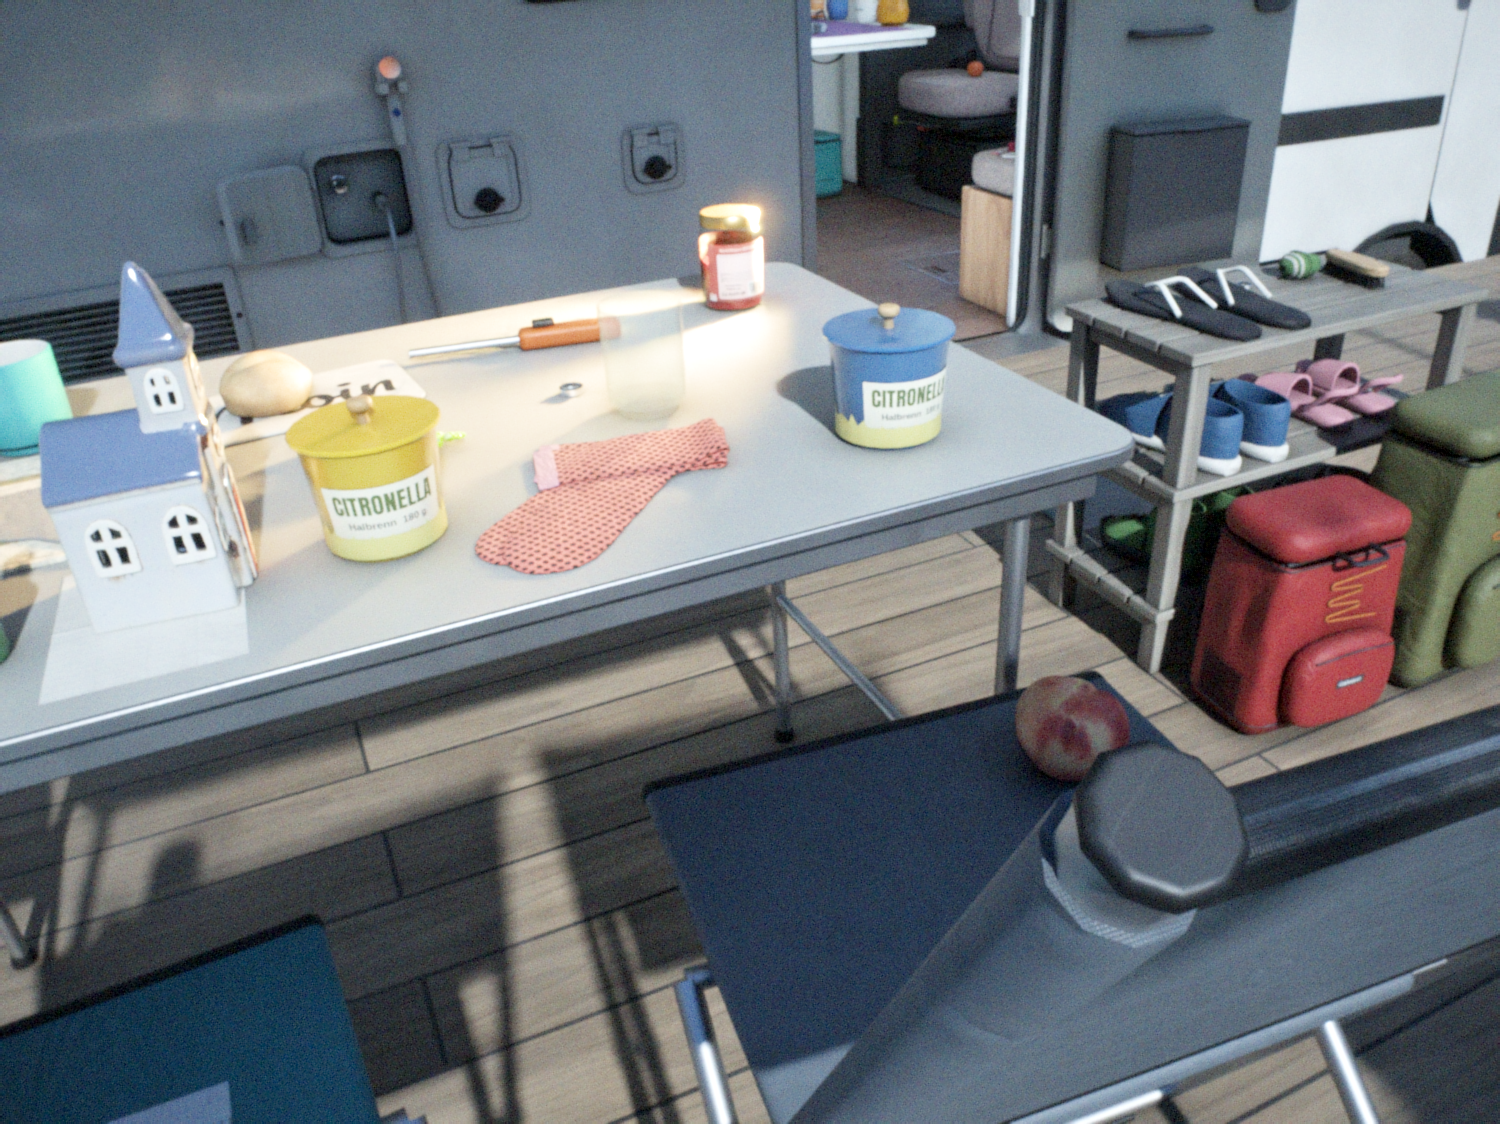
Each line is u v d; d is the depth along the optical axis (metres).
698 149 2.710
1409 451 1.665
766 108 2.735
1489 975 1.299
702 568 0.817
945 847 0.918
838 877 0.896
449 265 2.589
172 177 2.283
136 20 2.142
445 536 0.864
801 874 0.901
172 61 2.196
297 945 0.860
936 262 4.068
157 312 0.717
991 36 4.858
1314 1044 1.237
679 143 2.679
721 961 0.829
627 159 2.646
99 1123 0.730
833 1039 0.765
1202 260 3.200
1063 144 3.055
